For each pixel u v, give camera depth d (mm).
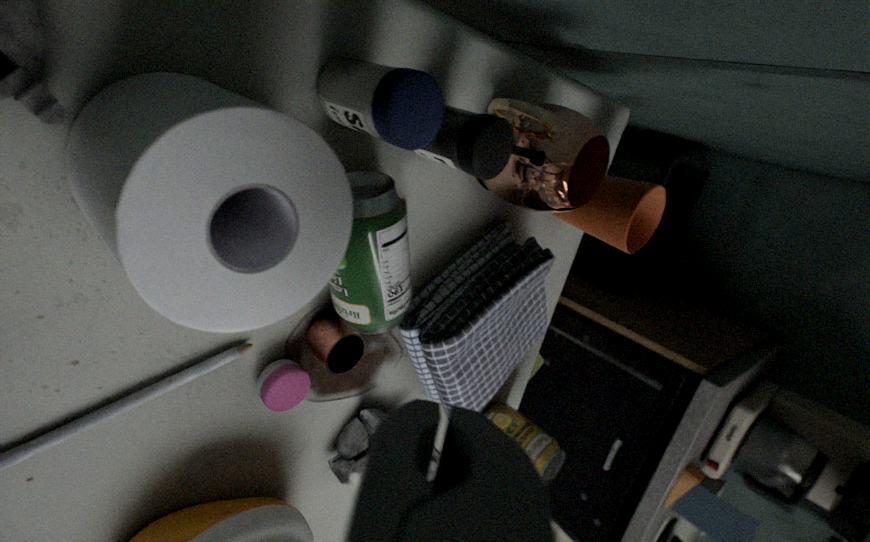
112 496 344
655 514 1070
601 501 1189
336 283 348
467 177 453
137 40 247
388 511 139
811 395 1363
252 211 270
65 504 324
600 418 1176
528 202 421
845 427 1151
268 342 376
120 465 337
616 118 592
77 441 311
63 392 293
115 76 247
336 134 341
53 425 297
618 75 643
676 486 1079
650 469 1163
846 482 1102
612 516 1172
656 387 1035
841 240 1299
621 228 499
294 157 222
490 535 139
